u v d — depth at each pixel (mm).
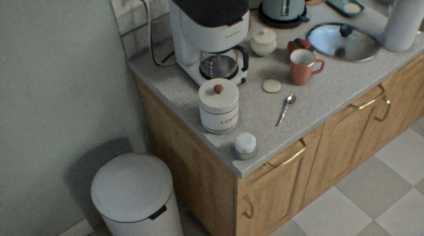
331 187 2120
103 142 1775
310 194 1966
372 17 1622
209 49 1267
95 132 1705
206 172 1553
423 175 2268
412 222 2116
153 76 1481
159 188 1573
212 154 1398
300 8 1569
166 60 1525
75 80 1471
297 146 1475
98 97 1591
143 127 1876
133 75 1630
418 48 1517
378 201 2189
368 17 1623
